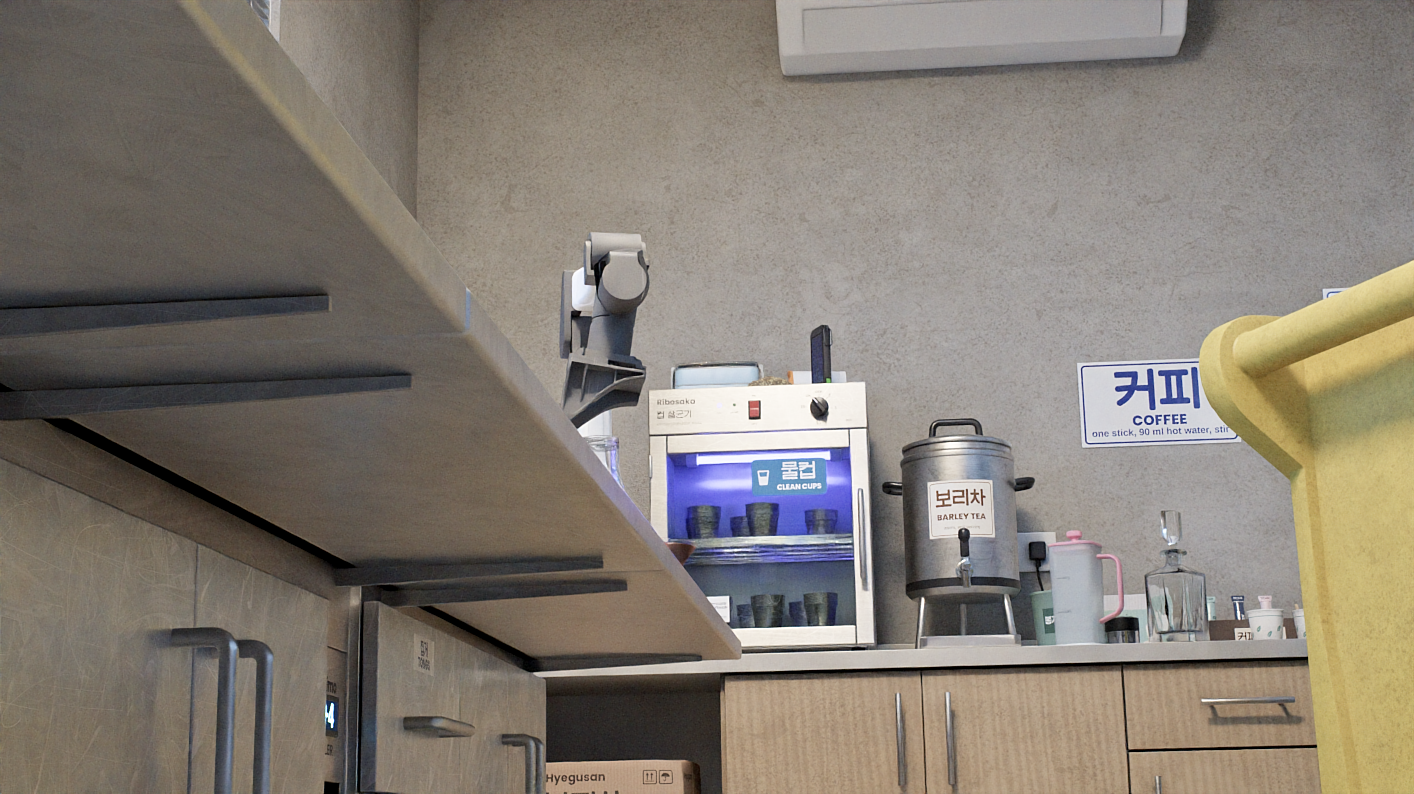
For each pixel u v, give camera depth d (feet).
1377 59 15.548
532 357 15.625
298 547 6.513
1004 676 13.061
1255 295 15.226
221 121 2.724
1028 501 15.036
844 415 13.850
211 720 5.125
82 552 4.345
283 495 5.538
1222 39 15.695
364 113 14.446
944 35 15.346
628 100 16.022
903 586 14.979
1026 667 13.064
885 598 14.972
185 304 3.587
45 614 4.142
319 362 4.060
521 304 15.728
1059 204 15.519
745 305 15.564
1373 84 15.507
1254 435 9.964
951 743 12.852
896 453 15.205
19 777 3.990
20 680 4.012
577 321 9.354
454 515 5.919
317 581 6.715
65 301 3.582
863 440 13.799
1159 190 15.473
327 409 4.486
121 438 4.751
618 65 16.096
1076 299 15.343
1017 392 15.225
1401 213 15.265
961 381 15.282
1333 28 15.634
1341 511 9.739
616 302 8.343
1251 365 9.853
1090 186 15.529
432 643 8.046
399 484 5.408
